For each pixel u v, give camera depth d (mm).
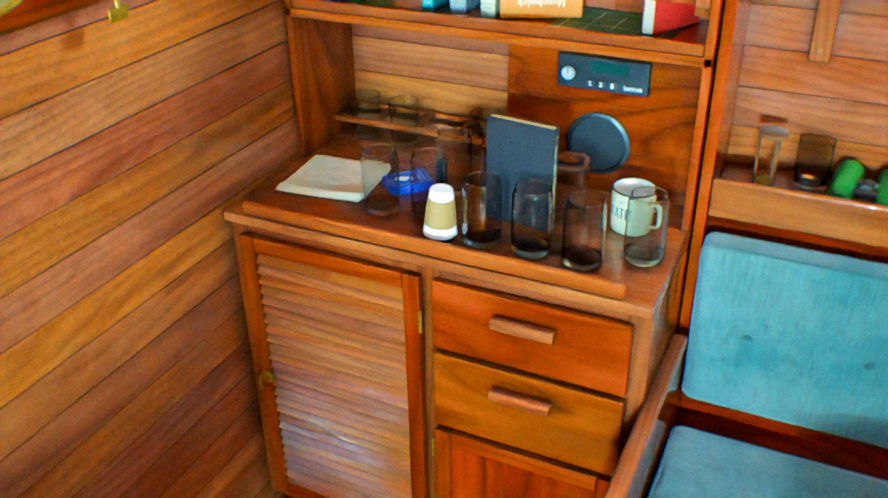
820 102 1749
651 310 1508
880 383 1703
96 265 1543
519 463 1812
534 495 1843
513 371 1715
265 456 2201
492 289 1660
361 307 1801
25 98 1337
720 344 1813
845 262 1626
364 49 2142
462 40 2020
